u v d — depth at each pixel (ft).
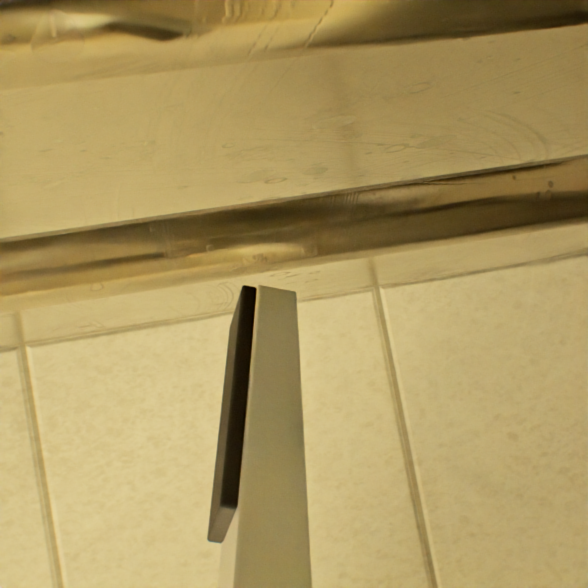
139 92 0.479
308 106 0.552
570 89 0.620
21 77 0.435
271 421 0.411
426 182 1.151
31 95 0.456
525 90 0.603
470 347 2.025
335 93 0.538
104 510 1.832
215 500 0.406
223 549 0.408
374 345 1.984
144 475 1.856
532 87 0.599
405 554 1.938
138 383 1.877
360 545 1.922
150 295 1.162
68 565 1.806
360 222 1.132
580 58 0.559
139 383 1.877
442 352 2.011
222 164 0.640
